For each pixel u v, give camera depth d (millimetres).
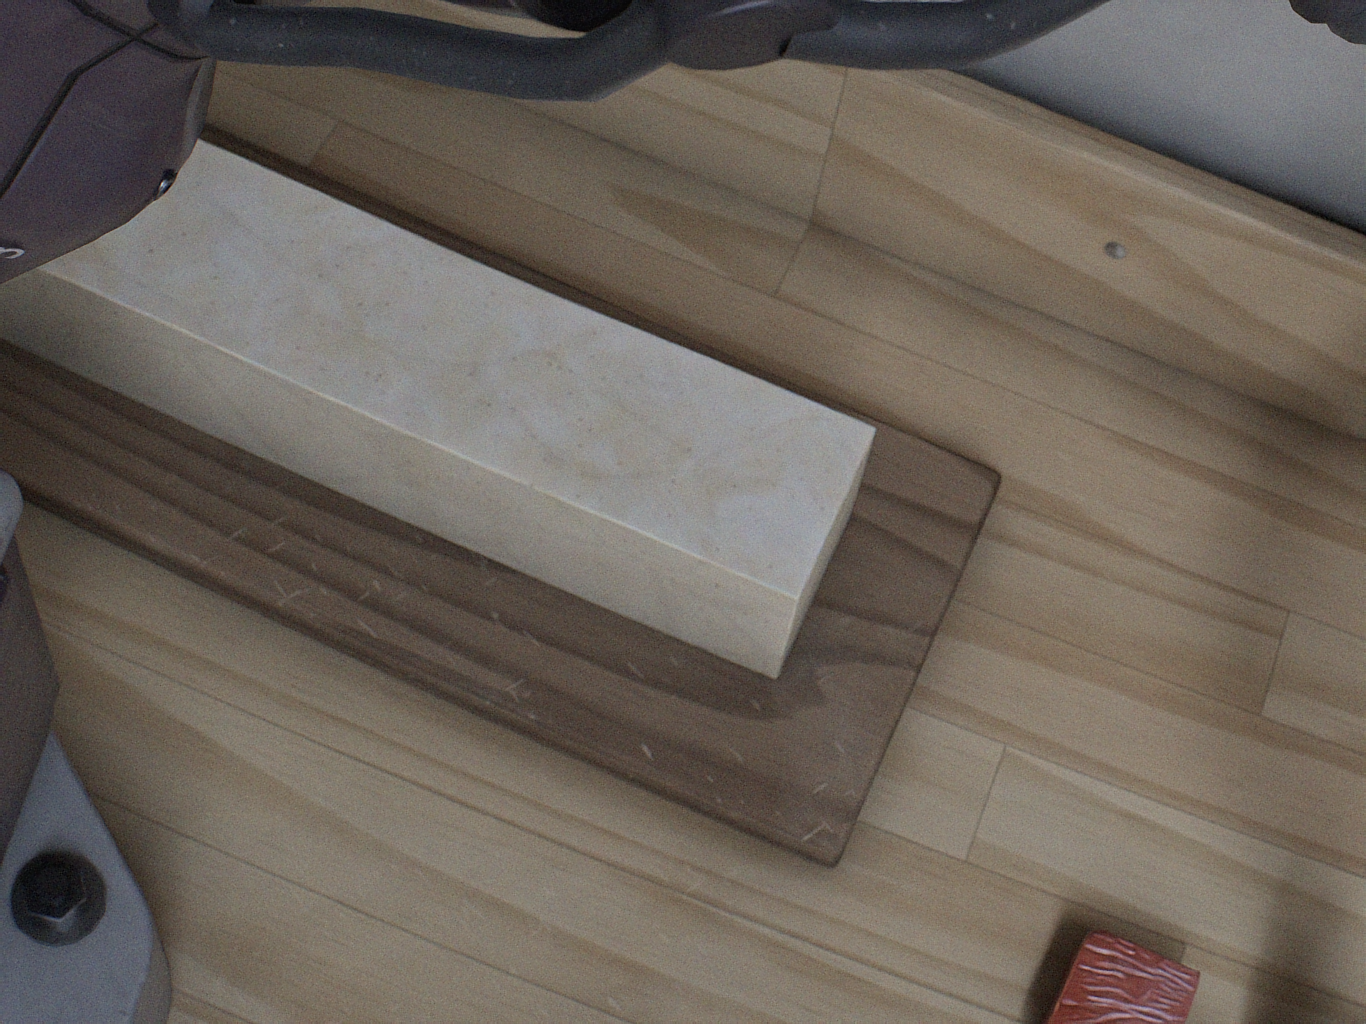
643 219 795
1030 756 718
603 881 652
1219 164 783
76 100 225
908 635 713
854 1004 653
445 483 657
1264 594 780
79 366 671
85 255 641
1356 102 746
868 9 198
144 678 643
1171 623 762
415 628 663
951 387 792
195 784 629
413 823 644
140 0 213
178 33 213
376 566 671
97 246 644
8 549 501
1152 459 799
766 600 655
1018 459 783
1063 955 681
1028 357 809
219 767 635
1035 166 763
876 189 792
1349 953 709
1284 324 791
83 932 549
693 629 680
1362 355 794
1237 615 771
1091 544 771
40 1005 537
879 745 688
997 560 757
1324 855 727
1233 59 745
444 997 617
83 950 549
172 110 240
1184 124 773
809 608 708
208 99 251
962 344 804
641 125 798
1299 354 802
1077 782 717
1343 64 734
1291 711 755
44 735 545
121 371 666
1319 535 801
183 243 654
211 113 766
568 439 657
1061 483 782
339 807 640
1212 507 794
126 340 651
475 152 790
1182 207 760
